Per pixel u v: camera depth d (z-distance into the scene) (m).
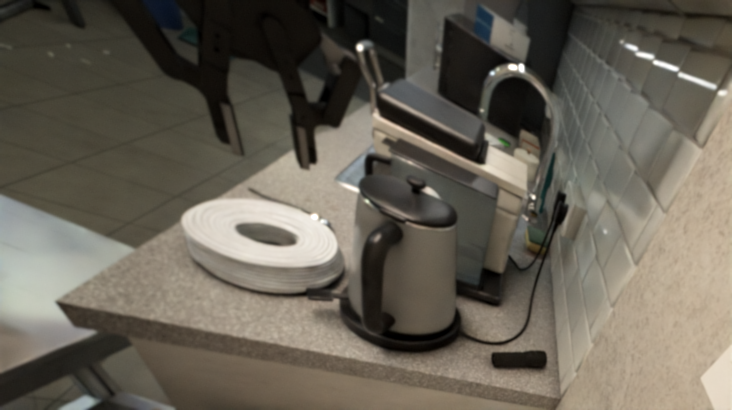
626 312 0.474
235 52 0.242
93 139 1.514
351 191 0.756
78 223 1.261
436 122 0.563
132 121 1.684
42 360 0.474
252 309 0.475
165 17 2.297
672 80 0.468
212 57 0.235
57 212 1.250
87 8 2.061
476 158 0.614
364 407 0.584
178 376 0.473
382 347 0.539
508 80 1.494
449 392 0.594
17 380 0.460
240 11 0.230
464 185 0.564
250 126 2.107
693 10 0.445
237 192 0.595
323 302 0.539
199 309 0.441
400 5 3.921
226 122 0.263
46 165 1.339
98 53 1.866
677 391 0.333
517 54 1.526
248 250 0.470
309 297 0.487
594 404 0.515
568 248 0.830
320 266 0.526
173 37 2.307
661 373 0.365
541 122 2.009
